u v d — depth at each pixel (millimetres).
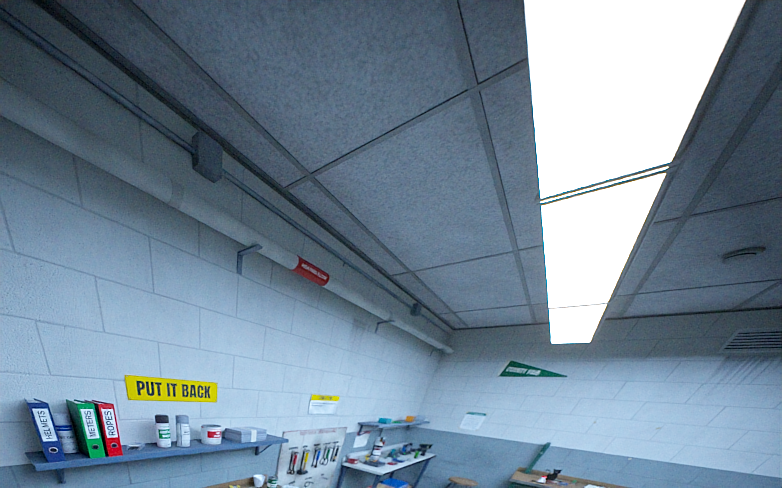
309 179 1190
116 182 915
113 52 781
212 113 938
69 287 958
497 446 3462
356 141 998
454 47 712
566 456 3069
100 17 710
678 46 435
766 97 762
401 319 2284
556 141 604
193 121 972
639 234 891
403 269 1952
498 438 3432
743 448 2328
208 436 1480
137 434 1366
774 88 740
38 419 908
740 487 2393
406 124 918
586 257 1041
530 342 2986
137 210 981
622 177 679
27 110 681
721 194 1097
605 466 2893
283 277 1495
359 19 673
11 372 964
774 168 970
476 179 1121
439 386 3688
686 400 2443
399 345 2692
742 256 1434
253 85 840
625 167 653
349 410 2640
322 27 693
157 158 953
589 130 575
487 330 3192
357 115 905
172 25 714
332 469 2945
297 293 1606
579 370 2811
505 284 2058
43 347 988
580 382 2831
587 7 401
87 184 875
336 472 3097
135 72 828
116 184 917
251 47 746
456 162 1050
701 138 888
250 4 662
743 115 812
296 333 1744
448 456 3876
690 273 1695
